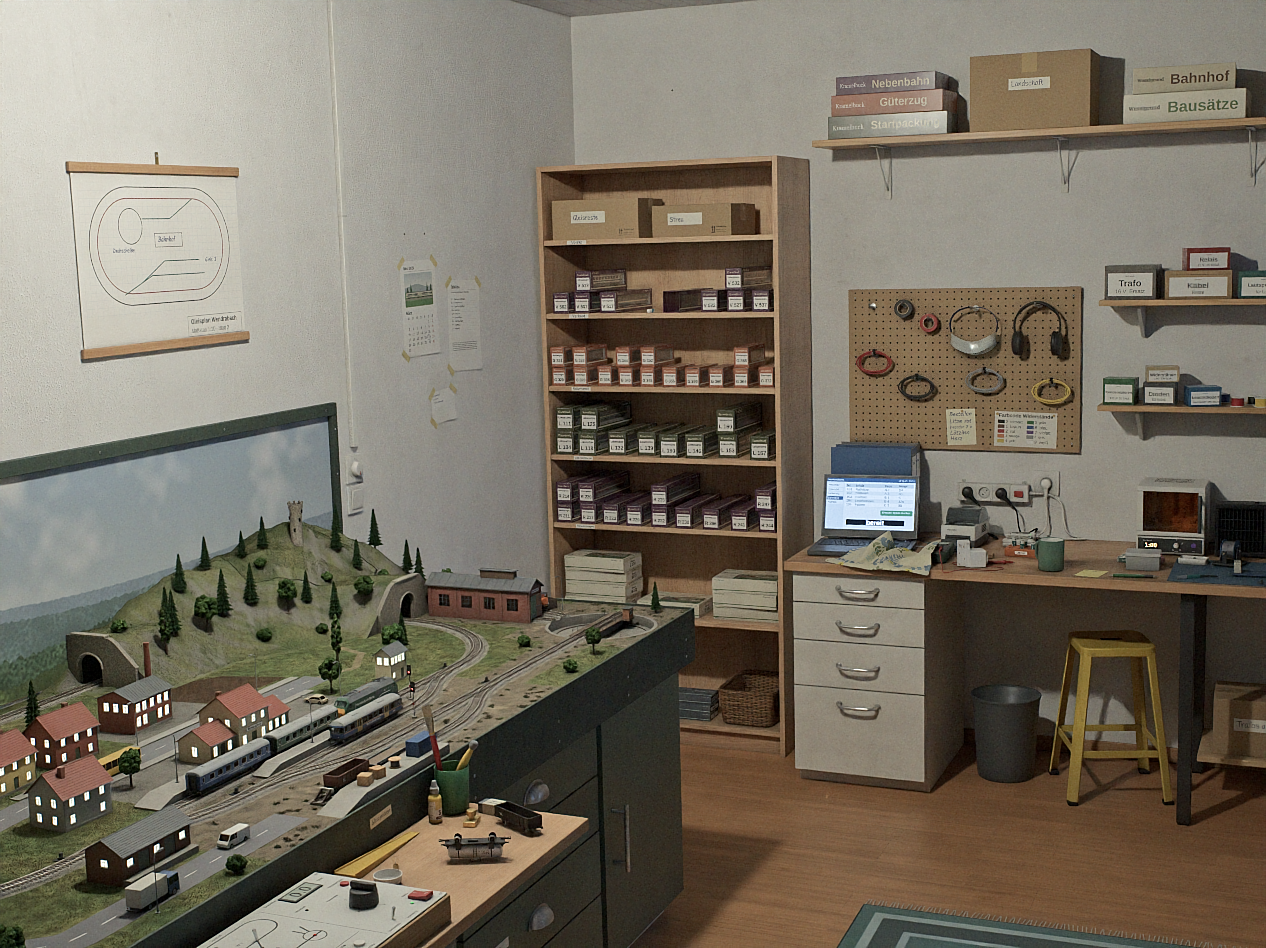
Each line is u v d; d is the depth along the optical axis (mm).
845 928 4234
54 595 3619
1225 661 5361
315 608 4076
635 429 5829
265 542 4177
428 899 2492
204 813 2777
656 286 5958
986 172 5450
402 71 4908
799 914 4330
